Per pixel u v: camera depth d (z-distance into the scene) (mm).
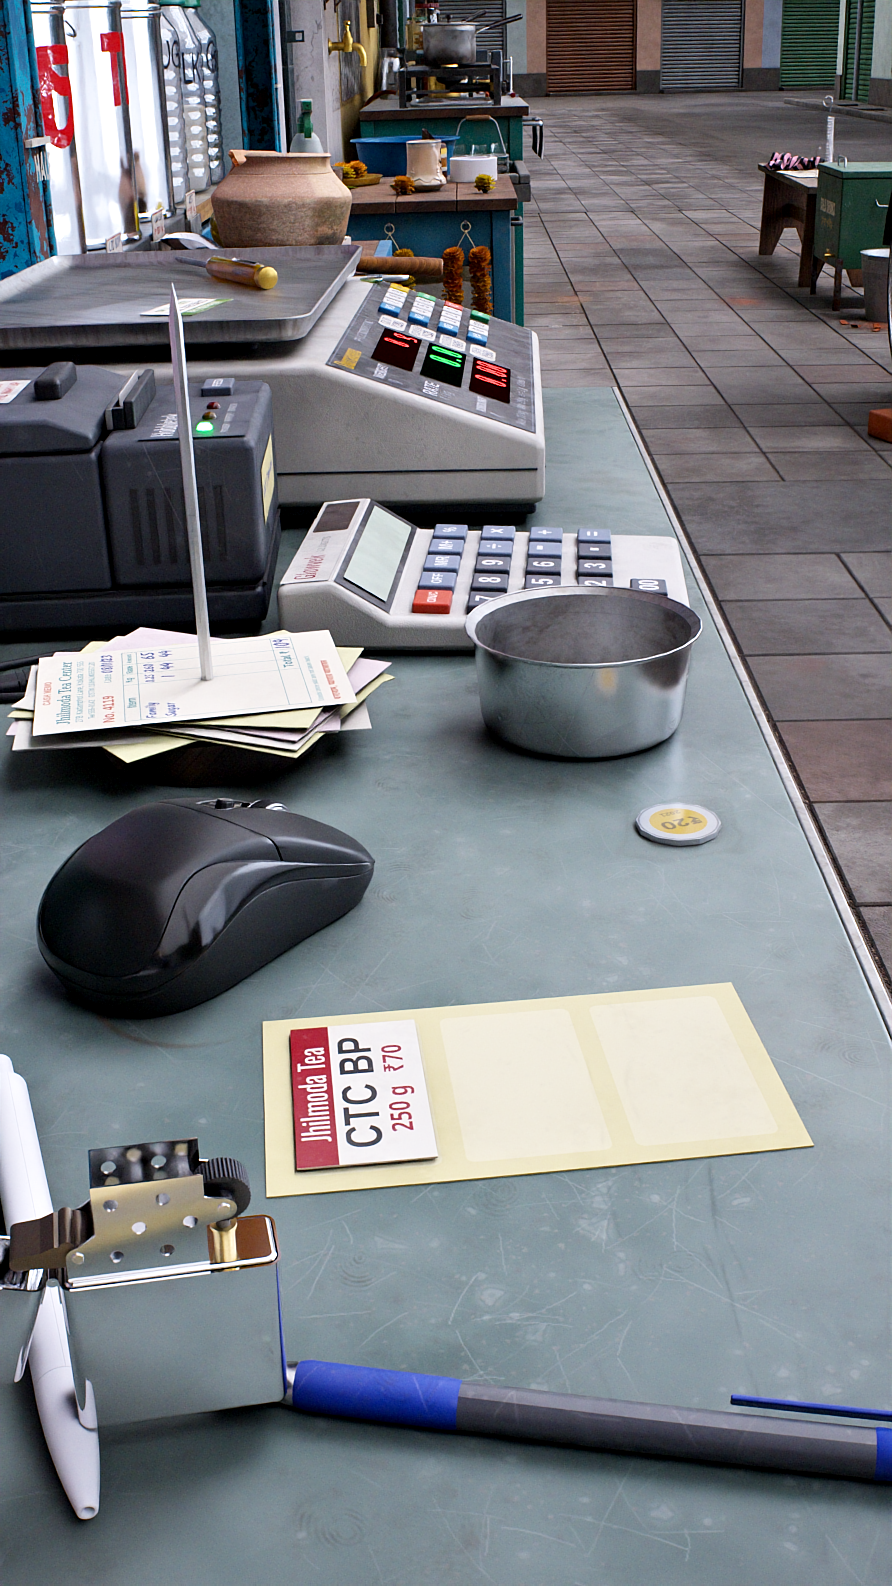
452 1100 379
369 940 449
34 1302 263
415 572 698
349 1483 278
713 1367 301
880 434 4261
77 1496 268
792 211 7671
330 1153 360
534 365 972
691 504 3731
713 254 7949
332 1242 336
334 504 750
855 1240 331
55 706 548
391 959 439
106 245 1736
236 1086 388
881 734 2500
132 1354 273
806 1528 266
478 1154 361
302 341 847
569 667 530
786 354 5426
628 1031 403
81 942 412
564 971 431
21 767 564
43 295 957
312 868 442
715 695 604
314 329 881
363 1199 348
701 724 580
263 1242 274
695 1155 358
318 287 941
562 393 1117
